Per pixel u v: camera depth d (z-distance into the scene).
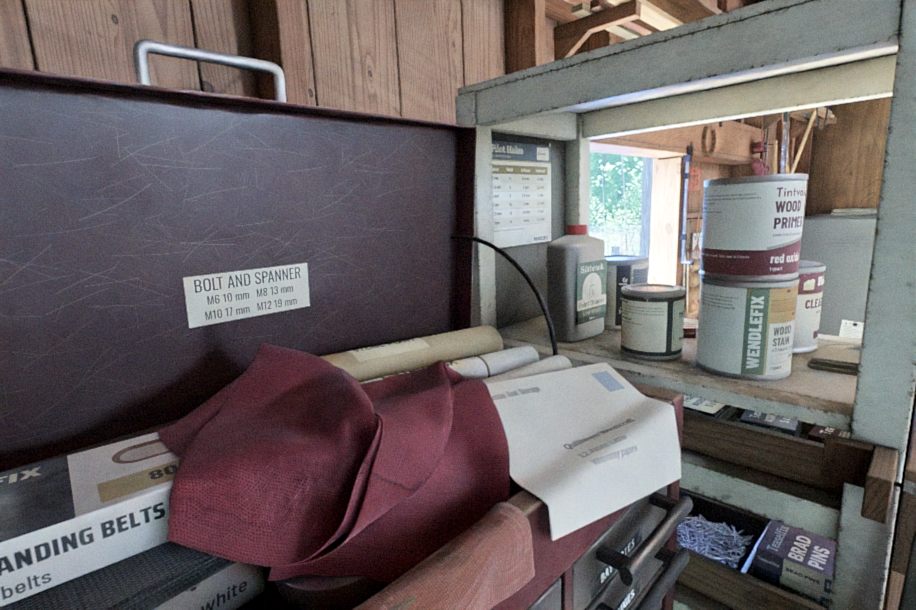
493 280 0.844
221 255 0.488
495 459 0.382
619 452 0.411
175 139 0.440
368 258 0.616
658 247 1.929
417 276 0.681
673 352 0.695
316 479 0.323
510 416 0.429
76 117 0.389
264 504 0.305
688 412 0.659
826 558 0.618
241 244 0.500
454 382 0.481
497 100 0.736
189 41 0.690
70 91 0.384
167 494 0.287
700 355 0.656
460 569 0.283
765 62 0.496
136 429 0.464
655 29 1.210
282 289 0.541
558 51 1.137
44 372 0.405
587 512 0.367
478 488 0.379
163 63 0.671
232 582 0.346
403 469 0.335
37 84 0.370
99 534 0.267
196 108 0.448
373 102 0.916
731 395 0.575
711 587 0.672
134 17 0.642
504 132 0.862
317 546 0.302
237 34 0.734
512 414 0.432
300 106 0.485
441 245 0.703
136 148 0.421
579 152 0.996
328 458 0.327
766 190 0.564
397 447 0.335
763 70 0.515
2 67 0.332
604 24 1.049
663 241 1.911
